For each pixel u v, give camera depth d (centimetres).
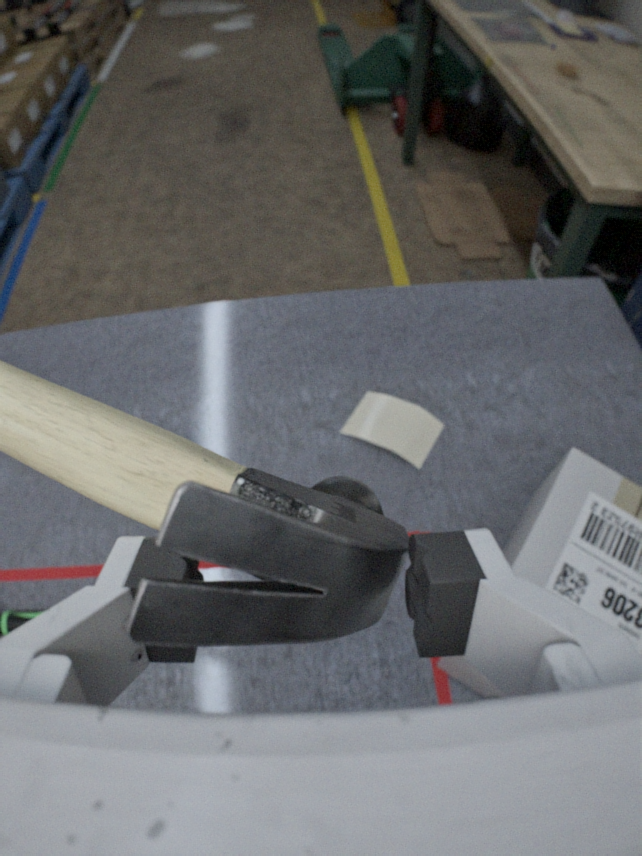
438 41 208.3
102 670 7.8
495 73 104.0
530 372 59.7
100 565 49.4
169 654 8.8
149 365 61.7
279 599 7.7
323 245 185.3
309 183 206.1
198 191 206.1
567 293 66.3
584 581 37.1
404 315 64.5
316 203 198.7
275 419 57.3
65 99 241.6
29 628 7.0
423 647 8.8
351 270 178.2
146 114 247.4
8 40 230.6
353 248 184.2
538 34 114.6
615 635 6.5
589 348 61.4
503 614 7.8
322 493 13.2
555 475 43.5
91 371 61.6
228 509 6.9
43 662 6.3
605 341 62.0
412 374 59.9
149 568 8.6
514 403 57.5
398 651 44.7
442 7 127.3
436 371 60.0
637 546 38.2
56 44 237.2
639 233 119.5
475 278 175.5
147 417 58.0
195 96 255.5
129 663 8.3
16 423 11.1
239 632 7.4
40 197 212.5
